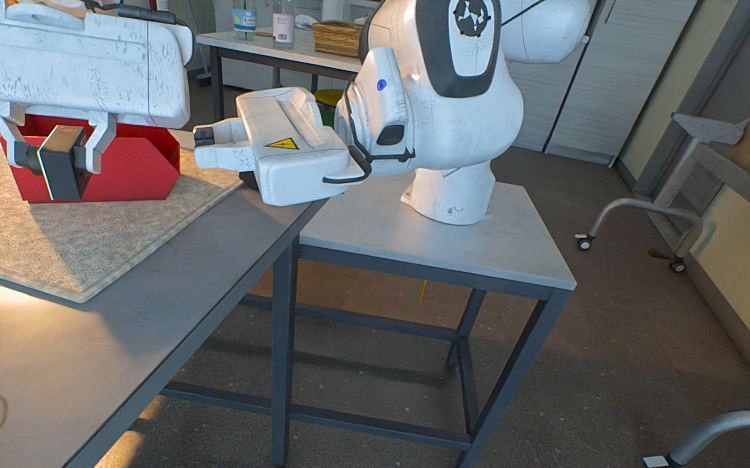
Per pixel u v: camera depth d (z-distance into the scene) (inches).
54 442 9.70
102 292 14.11
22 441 9.62
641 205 75.79
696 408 52.05
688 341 63.20
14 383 10.84
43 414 10.24
